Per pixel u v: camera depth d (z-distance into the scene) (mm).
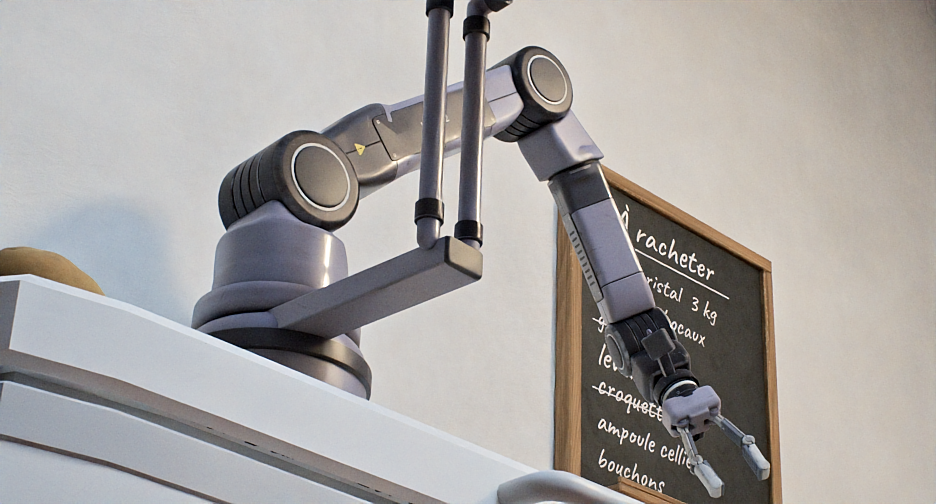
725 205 2802
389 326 2196
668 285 2593
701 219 2743
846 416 2853
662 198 2688
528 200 2463
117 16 2048
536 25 2605
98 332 1036
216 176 2076
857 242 3052
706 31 2928
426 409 2194
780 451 2693
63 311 1029
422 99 1783
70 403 1010
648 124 2724
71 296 1036
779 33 3093
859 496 2807
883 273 3081
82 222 1920
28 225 1869
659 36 2824
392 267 1442
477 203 1467
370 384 1568
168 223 2003
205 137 2083
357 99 2287
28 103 1920
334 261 1597
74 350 1024
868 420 2896
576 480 1204
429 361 2225
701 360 2591
